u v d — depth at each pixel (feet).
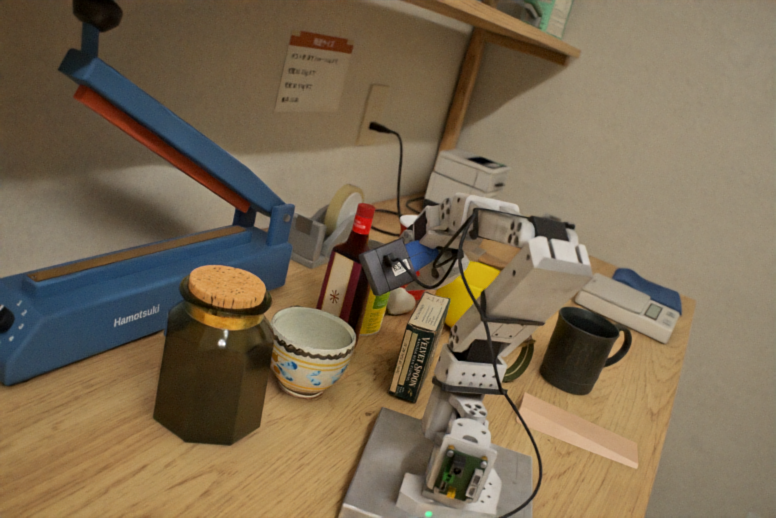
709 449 4.861
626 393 2.902
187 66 2.668
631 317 3.672
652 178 4.708
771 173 4.289
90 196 2.491
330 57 3.534
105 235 2.642
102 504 1.522
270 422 2.038
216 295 1.736
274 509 1.690
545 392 2.713
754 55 4.187
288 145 3.540
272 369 2.173
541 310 1.665
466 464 1.631
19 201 2.202
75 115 2.275
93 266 2.070
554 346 2.774
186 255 2.435
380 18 3.810
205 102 2.853
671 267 4.764
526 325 1.726
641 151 4.708
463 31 4.872
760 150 4.296
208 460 1.793
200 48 2.688
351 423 2.154
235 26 2.813
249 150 3.266
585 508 2.037
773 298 4.437
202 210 3.133
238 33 2.849
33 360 1.825
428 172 5.362
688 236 4.660
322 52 3.452
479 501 1.775
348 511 1.701
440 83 4.889
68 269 2.002
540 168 5.109
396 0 3.879
